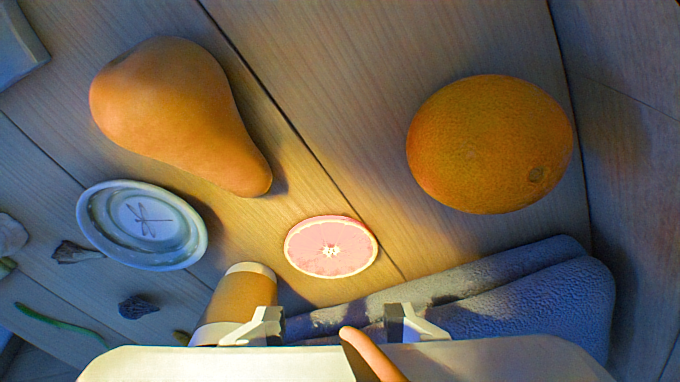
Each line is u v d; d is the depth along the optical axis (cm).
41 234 27.7
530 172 14.2
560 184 24.6
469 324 24.1
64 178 24.0
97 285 32.0
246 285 26.5
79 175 23.9
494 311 23.8
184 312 34.6
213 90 15.9
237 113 18.6
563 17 16.7
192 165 18.1
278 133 22.0
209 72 15.6
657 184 15.8
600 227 25.9
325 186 24.7
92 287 32.3
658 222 17.1
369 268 30.3
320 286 31.9
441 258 29.5
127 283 31.7
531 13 17.3
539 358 12.4
